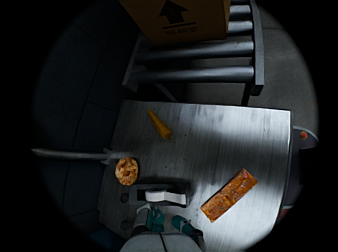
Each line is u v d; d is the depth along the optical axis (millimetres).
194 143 340
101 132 520
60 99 364
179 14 326
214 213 270
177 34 401
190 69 399
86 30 397
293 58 977
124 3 315
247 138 294
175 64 1074
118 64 555
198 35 386
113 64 531
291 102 926
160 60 485
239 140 300
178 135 363
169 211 321
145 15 350
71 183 414
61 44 332
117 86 568
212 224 276
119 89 581
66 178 397
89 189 484
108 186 417
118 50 543
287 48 1015
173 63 1039
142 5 317
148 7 321
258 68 322
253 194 261
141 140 407
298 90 918
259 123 290
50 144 347
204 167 316
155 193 285
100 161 484
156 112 411
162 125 359
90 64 439
